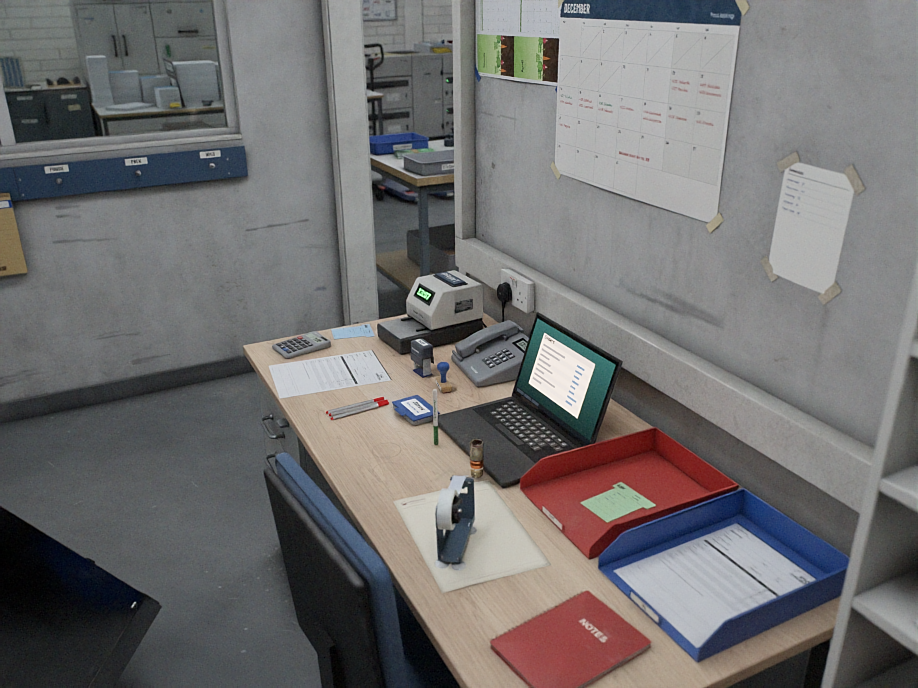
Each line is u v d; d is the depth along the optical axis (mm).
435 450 1852
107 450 3313
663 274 1829
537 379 1971
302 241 3854
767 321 1580
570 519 1601
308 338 2406
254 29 3426
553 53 2042
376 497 1686
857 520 1478
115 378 3692
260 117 3565
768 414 1556
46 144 3272
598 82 1901
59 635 1817
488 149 2437
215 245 3678
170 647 2318
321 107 3668
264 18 3428
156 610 2070
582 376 1833
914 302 895
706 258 1697
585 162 2008
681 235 1752
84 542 2764
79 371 3610
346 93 3594
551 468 1717
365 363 2282
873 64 1281
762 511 1553
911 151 1252
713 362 1738
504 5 2201
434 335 2359
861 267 1370
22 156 3211
